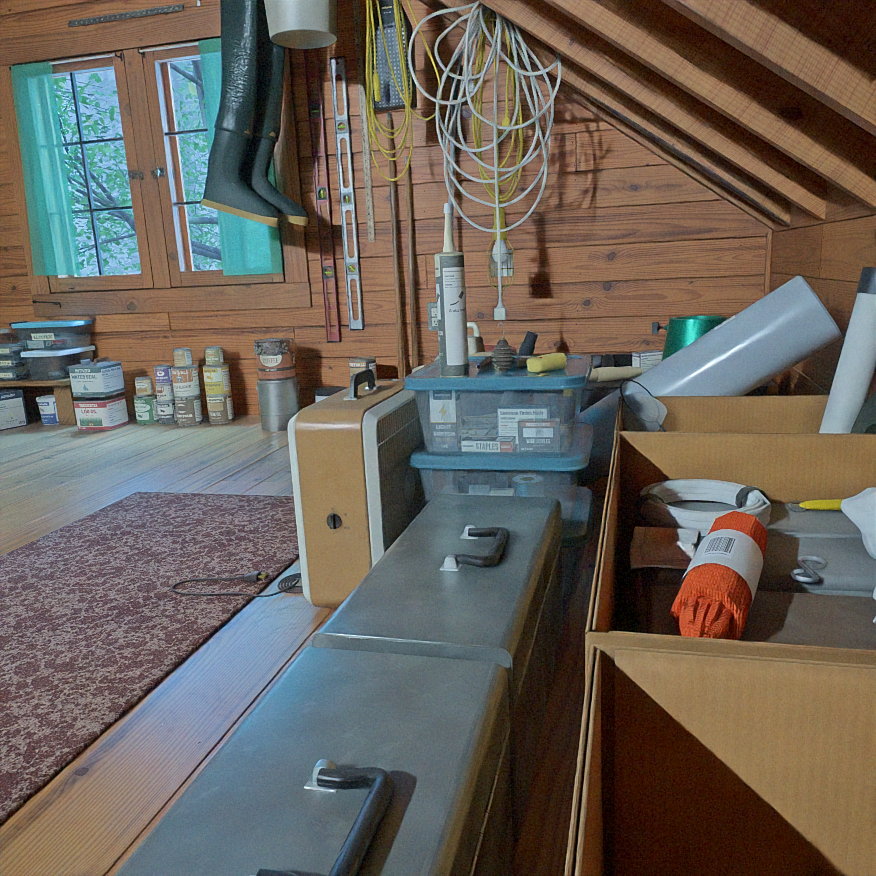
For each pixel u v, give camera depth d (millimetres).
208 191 2706
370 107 2546
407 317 3130
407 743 624
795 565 857
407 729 643
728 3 1106
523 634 846
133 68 3151
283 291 3217
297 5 2422
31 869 820
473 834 583
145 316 3427
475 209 2962
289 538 1786
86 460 2697
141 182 3261
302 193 3119
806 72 1102
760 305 1693
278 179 3109
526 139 2856
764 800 505
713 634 635
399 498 1428
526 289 2985
